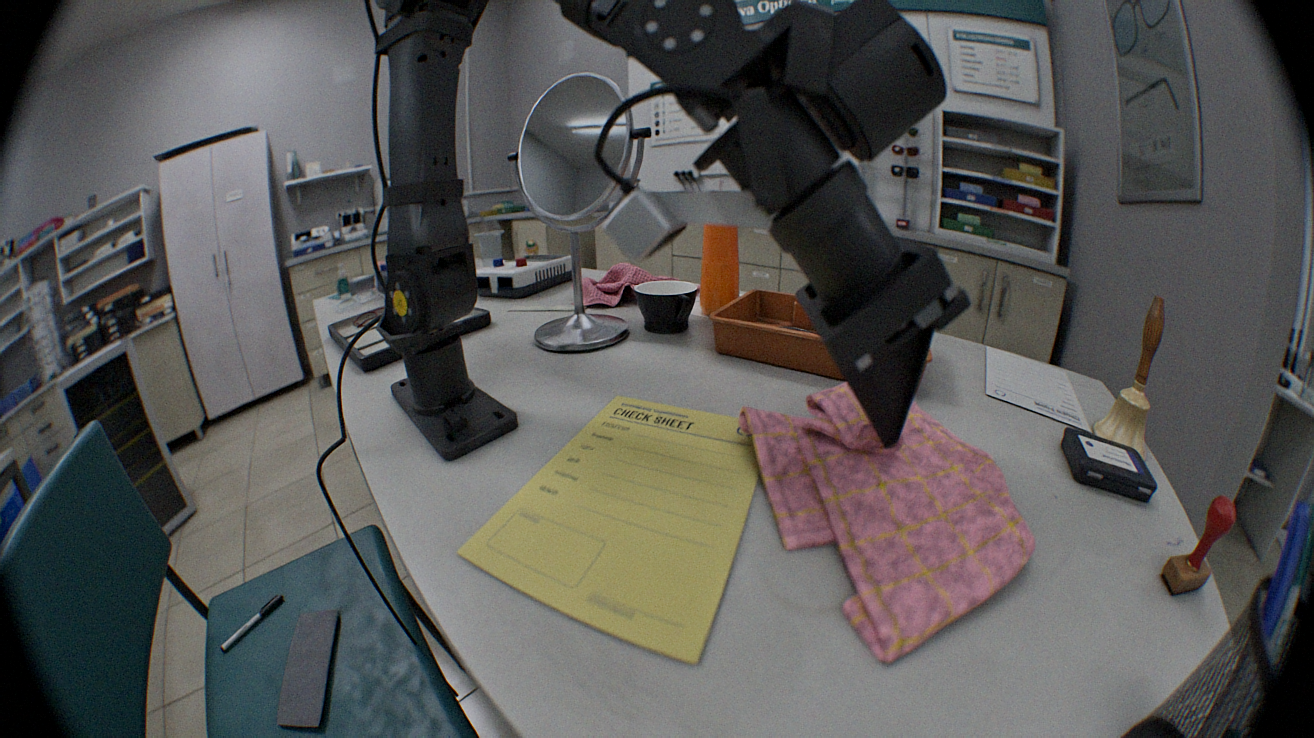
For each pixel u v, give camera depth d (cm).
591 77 40.7
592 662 14.5
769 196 17.4
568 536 21.4
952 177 136.2
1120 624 8.2
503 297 78.5
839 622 15.4
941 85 12.9
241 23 107.6
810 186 17.5
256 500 109.5
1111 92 44.6
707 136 213.2
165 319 108.0
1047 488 20.0
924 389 36.5
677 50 15.2
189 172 108.0
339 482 130.7
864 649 13.8
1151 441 36.1
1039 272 98.5
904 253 17.3
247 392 178.4
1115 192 55.7
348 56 197.0
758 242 178.6
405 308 27.4
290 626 31.2
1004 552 14.5
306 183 206.9
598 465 27.6
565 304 70.3
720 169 216.4
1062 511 17.5
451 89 24.5
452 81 24.3
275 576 37.4
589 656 14.8
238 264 158.4
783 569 18.9
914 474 22.1
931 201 149.2
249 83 138.2
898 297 15.7
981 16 93.8
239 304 164.7
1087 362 77.2
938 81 12.7
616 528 22.0
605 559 19.9
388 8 17.6
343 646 31.8
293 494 118.5
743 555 20.1
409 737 24.5
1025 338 108.8
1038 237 115.3
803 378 40.1
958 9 98.8
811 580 18.0
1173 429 28.6
